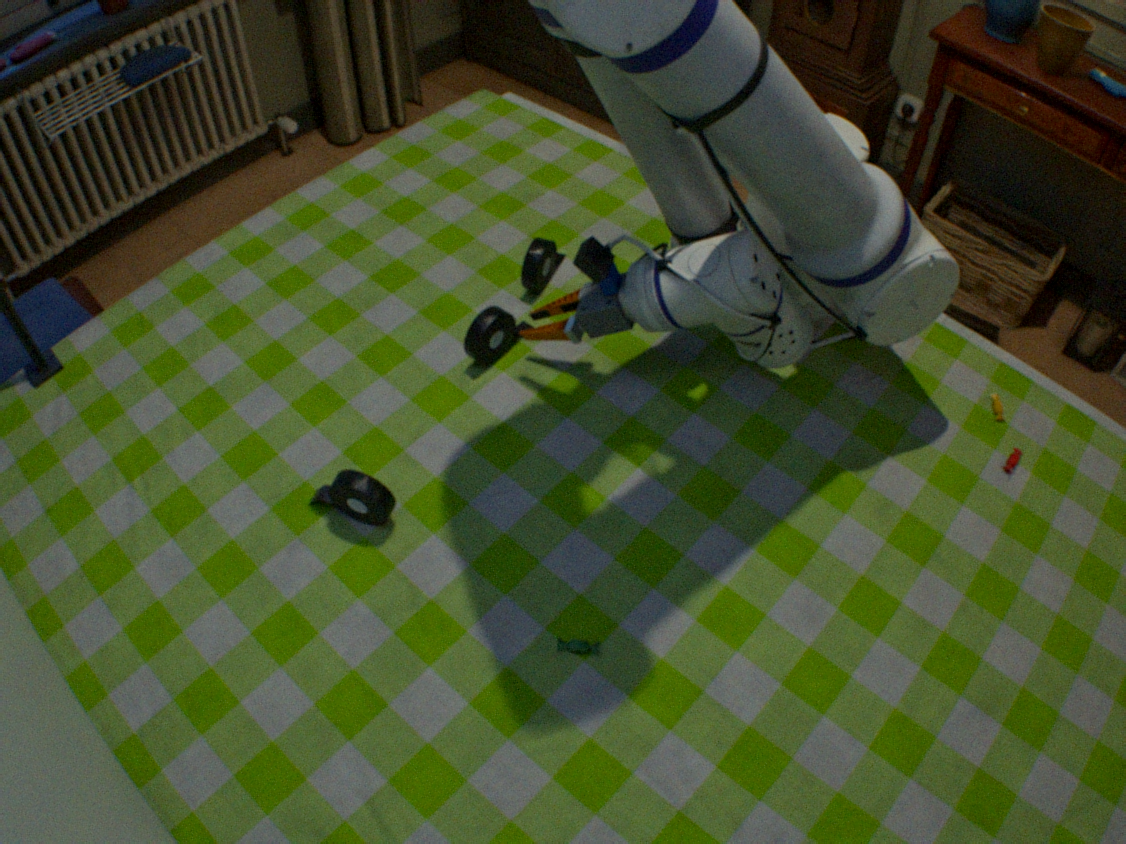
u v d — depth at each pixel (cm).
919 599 96.3
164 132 247.2
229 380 118.3
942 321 127.8
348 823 79.5
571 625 94.8
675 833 79.4
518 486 107.0
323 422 113.4
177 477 107.1
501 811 81.0
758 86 68.9
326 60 256.5
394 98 282.3
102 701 86.3
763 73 68.4
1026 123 185.2
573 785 82.9
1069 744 83.0
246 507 104.4
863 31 216.4
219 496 105.4
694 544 101.7
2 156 196.6
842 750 84.7
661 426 113.3
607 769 84.0
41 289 165.6
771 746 85.3
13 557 98.0
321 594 96.7
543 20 76.1
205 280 132.6
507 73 316.6
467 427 113.0
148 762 82.1
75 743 70.7
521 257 135.4
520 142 157.6
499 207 144.1
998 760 82.7
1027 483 107.1
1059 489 106.4
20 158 202.1
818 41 229.4
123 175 244.0
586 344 123.0
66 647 90.4
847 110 233.9
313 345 122.8
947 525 103.0
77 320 160.1
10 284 228.8
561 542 101.8
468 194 146.6
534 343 123.0
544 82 305.0
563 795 82.2
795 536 102.3
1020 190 232.1
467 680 90.3
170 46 211.5
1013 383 119.1
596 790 82.5
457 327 125.1
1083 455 110.2
